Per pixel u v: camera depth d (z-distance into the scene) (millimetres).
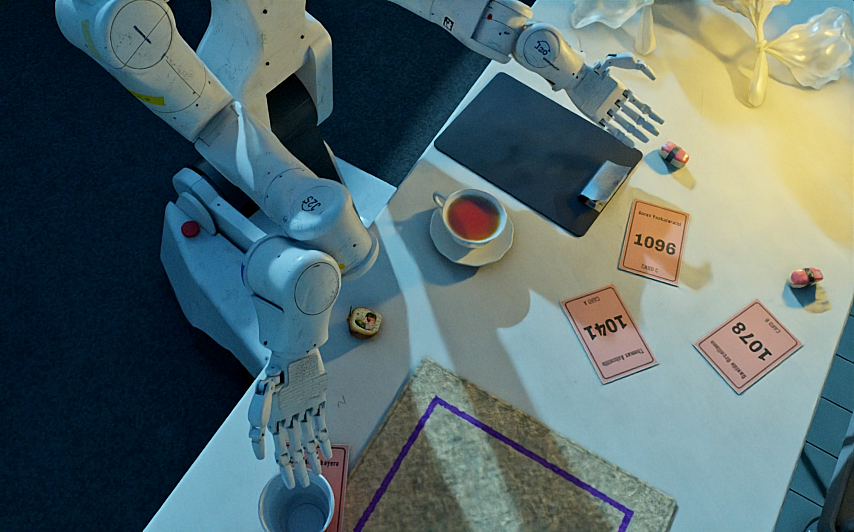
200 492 1021
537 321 1163
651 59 1433
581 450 1066
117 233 2053
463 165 1298
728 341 1158
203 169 1600
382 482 1034
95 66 2329
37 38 2374
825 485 1806
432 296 1176
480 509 1022
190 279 1609
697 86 1405
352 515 1011
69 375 1858
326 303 797
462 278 1193
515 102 1365
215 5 1031
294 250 788
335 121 2266
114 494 1729
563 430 1083
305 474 887
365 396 1095
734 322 1174
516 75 1400
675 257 1225
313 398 874
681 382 1125
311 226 780
